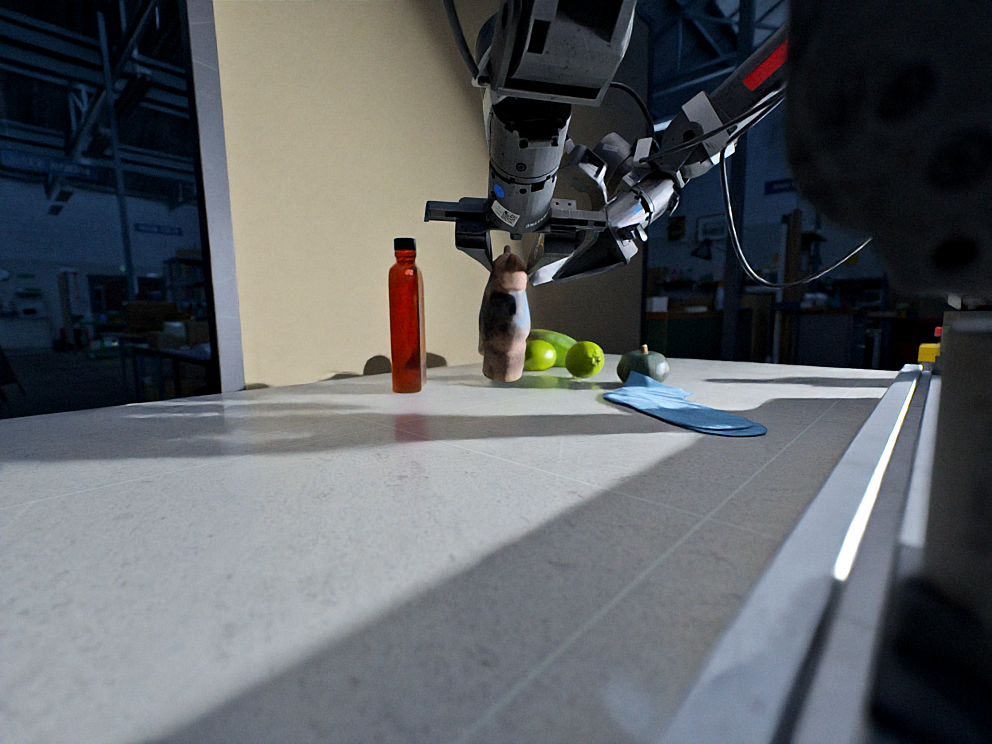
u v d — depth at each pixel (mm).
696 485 288
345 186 942
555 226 439
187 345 2913
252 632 160
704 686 84
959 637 79
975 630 77
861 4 78
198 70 740
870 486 178
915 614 84
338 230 937
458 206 428
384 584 187
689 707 80
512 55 284
